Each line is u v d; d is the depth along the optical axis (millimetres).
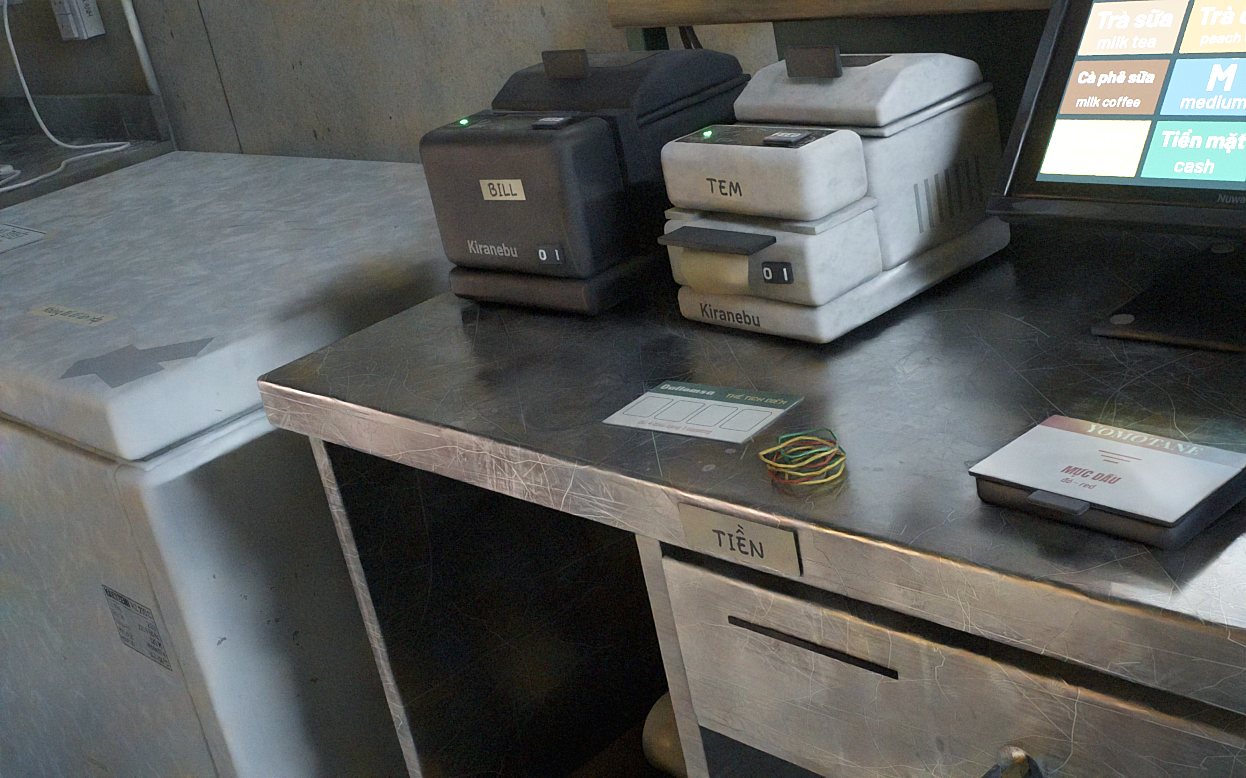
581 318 964
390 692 1075
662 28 1156
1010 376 750
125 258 1655
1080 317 801
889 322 850
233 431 1290
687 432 763
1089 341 770
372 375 944
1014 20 1101
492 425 827
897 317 855
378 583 1044
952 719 654
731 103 1007
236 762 1331
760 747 787
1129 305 787
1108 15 777
